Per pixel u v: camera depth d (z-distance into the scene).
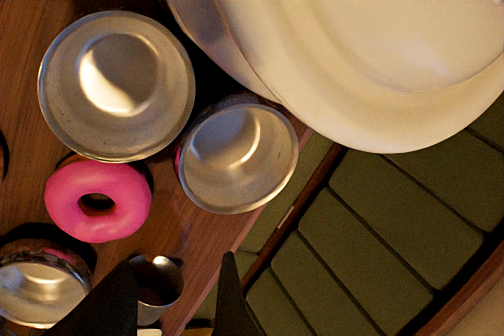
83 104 0.238
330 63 0.089
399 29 0.072
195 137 0.302
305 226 0.799
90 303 0.071
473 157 0.513
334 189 0.754
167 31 0.189
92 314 0.069
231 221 0.384
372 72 0.090
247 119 0.314
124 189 0.262
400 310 0.565
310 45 0.083
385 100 0.105
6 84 0.205
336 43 0.083
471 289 0.458
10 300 0.280
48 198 0.239
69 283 0.329
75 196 0.248
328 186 0.798
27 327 0.350
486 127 0.505
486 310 0.513
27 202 0.265
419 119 0.112
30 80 0.213
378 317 0.596
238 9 0.063
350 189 0.717
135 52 0.237
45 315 0.301
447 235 0.529
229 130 0.313
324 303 0.699
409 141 0.110
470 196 0.510
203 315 0.959
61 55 0.202
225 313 0.064
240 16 0.064
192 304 0.449
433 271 0.535
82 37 0.207
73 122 0.229
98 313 0.071
